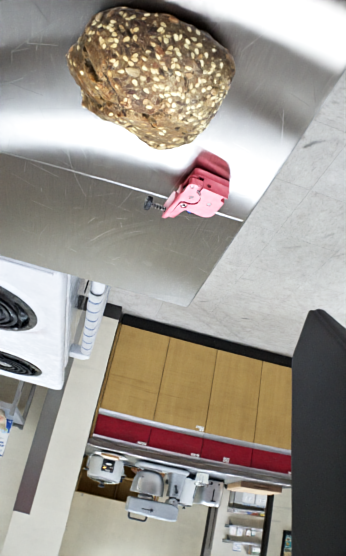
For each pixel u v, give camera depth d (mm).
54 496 2215
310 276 2102
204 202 373
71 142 370
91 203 443
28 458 2275
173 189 401
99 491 6070
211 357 2850
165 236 470
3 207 478
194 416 2642
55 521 2155
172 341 2841
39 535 2102
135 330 2817
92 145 369
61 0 253
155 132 303
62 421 2415
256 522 9515
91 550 5668
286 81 279
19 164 408
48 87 320
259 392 2812
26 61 300
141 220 453
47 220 485
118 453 2490
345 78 1155
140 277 561
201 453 2544
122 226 469
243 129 324
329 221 1722
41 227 500
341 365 64
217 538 9169
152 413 2593
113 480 2624
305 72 269
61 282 626
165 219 444
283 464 2618
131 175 395
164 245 486
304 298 2297
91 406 2494
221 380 2791
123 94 266
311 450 67
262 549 6223
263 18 242
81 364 2596
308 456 68
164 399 2650
